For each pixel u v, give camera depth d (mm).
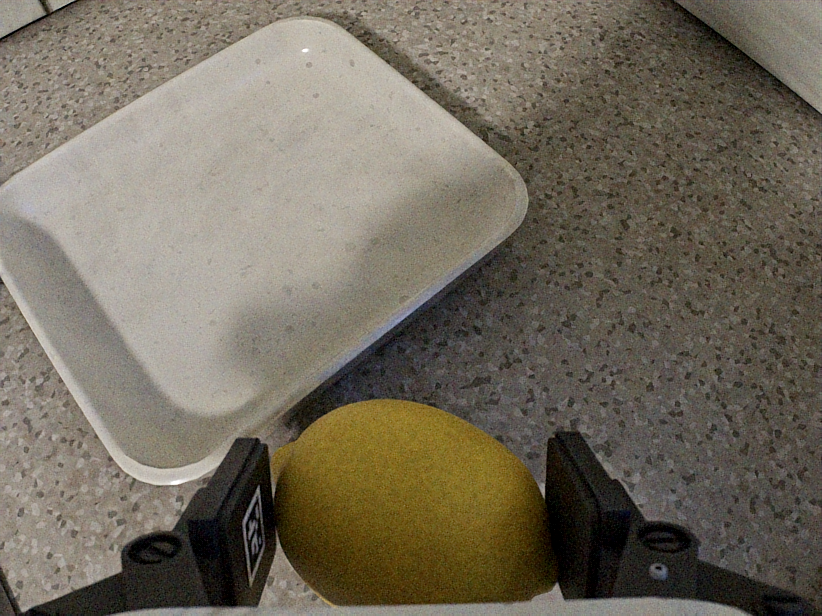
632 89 253
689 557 101
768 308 209
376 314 200
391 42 262
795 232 223
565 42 264
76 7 275
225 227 215
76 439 187
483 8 273
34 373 196
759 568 172
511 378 197
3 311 205
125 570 100
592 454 135
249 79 240
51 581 169
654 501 181
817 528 177
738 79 258
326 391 195
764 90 255
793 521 178
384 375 197
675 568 98
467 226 216
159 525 176
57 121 243
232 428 183
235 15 270
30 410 190
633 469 185
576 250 218
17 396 192
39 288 198
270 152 229
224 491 122
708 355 201
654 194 229
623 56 261
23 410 190
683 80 256
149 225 215
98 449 186
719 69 260
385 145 231
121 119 216
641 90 253
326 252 211
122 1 276
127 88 251
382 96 234
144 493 180
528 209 225
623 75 256
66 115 244
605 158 236
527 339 203
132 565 101
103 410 172
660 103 250
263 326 199
